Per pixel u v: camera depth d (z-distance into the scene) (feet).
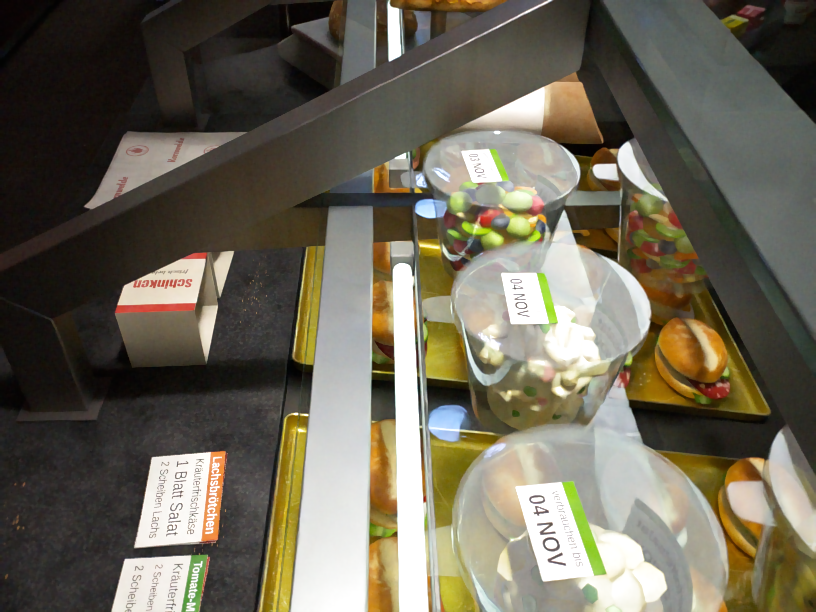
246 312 3.189
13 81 11.942
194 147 4.168
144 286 2.876
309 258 3.478
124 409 2.777
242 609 2.203
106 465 2.587
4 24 12.206
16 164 10.053
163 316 2.784
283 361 2.969
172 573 2.276
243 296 3.268
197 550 2.345
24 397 2.820
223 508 2.459
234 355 2.993
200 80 5.057
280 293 3.285
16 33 13.080
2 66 12.352
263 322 3.142
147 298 2.823
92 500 2.482
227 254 3.489
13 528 2.404
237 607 2.208
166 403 2.800
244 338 3.068
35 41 13.142
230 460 2.604
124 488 2.517
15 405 2.790
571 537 1.045
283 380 2.892
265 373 2.919
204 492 2.493
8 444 2.655
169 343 2.871
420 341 1.810
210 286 3.150
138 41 13.223
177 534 2.375
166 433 2.693
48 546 2.356
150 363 2.931
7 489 2.514
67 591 2.245
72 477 2.550
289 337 3.074
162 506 2.452
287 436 2.681
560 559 1.020
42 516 2.437
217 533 2.378
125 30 13.587
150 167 4.006
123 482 2.535
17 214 9.176
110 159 4.135
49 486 2.523
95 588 2.252
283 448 2.596
